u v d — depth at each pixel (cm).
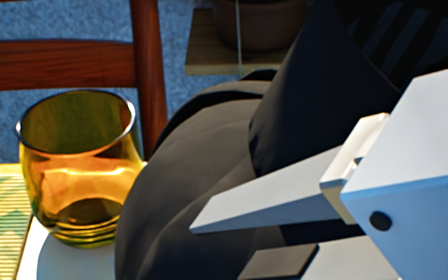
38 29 169.0
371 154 27.6
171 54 169.5
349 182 27.3
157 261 49.2
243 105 54.8
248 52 150.5
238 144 51.4
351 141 29.6
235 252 47.2
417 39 57.3
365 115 43.1
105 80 119.7
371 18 55.7
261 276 36.3
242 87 56.4
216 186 49.3
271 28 146.5
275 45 148.7
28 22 168.5
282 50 150.2
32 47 117.9
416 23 56.6
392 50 57.7
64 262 69.5
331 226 45.8
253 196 33.9
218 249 47.4
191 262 47.8
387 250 27.6
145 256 50.7
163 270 48.8
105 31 168.0
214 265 47.2
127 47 116.3
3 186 75.9
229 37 149.9
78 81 120.3
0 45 118.0
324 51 45.1
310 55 46.3
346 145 29.7
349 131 44.0
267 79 61.5
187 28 166.0
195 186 49.8
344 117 44.1
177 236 48.6
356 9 54.5
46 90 176.7
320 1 47.0
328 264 34.3
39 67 119.6
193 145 51.8
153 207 50.8
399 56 58.1
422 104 27.7
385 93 42.1
